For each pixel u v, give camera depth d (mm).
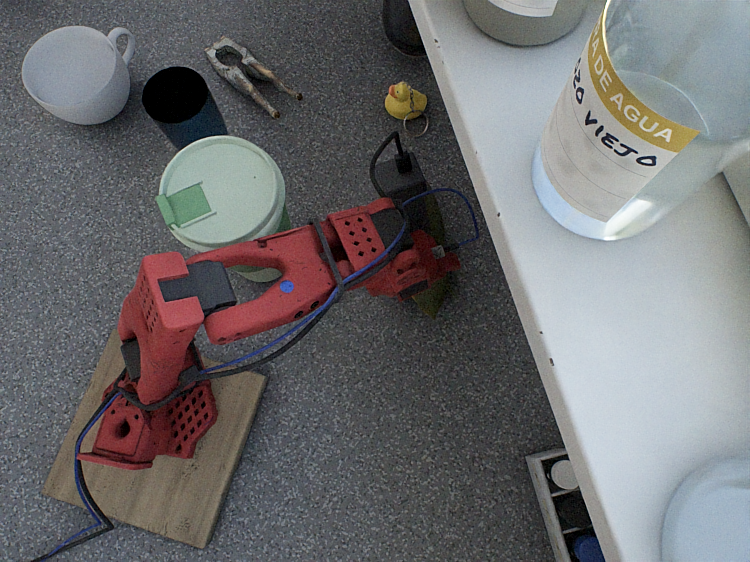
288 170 609
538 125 287
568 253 268
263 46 652
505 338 558
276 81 595
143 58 648
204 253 345
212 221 429
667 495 239
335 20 661
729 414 248
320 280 361
